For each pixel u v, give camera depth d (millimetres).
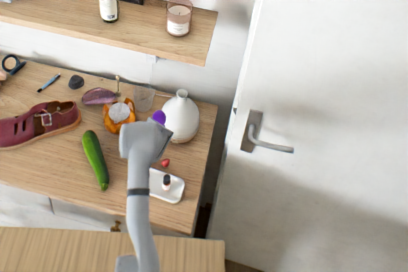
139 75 1686
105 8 1269
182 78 1635
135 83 1726
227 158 1546
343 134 1305
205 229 2175
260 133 1405
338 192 1504
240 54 1476
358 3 996
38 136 1512
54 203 1474
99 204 1381
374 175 1393
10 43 1751
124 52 1619
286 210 1668
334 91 1198
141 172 866
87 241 1293
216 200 1815
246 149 1469
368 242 1657
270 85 1247
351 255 1752
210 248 1294
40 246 1281
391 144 1279
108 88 1681
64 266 1249
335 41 1084
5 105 1613
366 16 1014
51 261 1257
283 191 1590
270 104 1301
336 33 1067
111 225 1478
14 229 1310
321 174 1463
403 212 1478
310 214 1641
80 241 1293
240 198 1700
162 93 1676
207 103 1654
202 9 1376
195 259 1273
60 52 1712
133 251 1280
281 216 1706
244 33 1409
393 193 1427
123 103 1571
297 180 1522
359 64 1113
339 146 1345
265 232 1821
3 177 1430
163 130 1111
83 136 1486
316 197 1559
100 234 1307
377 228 1581
